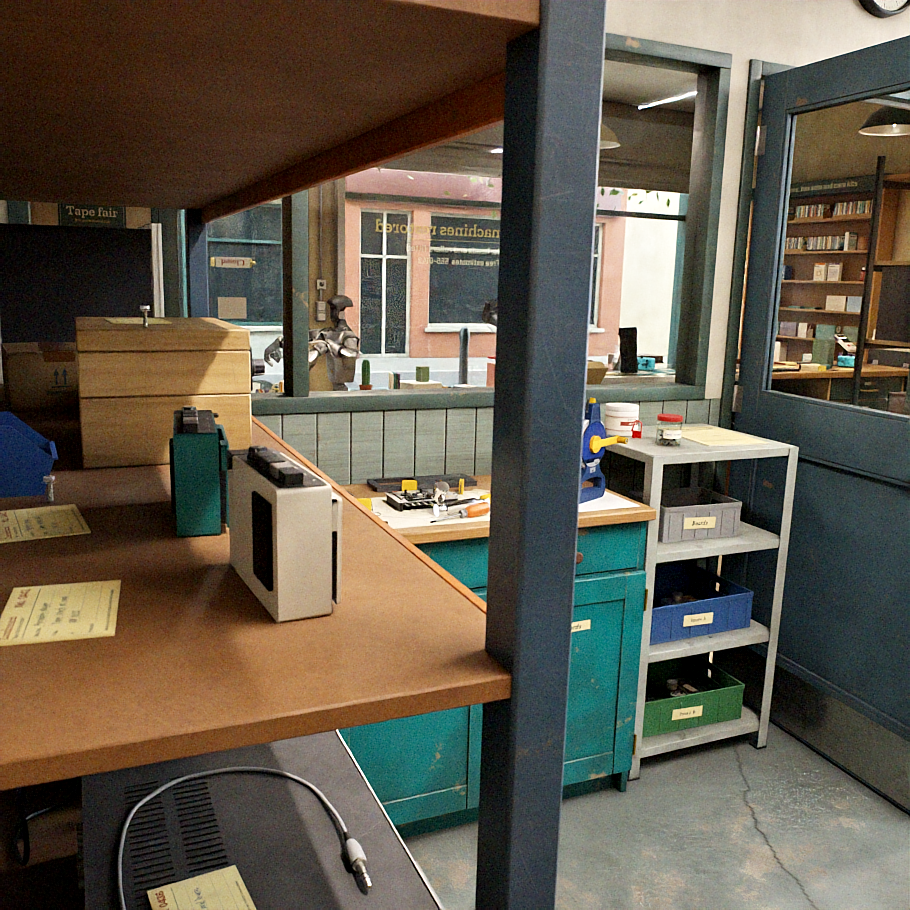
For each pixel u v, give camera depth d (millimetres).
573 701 2325
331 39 488
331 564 599
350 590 658
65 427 1299
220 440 795
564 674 535
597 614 2301
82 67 570
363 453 2499
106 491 930
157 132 831
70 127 813
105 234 1688
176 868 748
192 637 564
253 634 572
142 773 889
